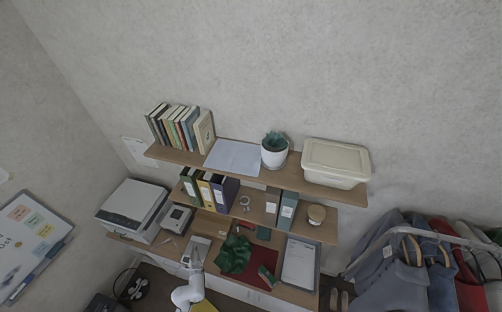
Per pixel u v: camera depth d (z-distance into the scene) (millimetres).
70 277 1464
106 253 1736
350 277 1394
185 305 968
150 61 928
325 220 1208
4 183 1027
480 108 667
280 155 869
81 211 1448
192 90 971
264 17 672
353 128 855
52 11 901
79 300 1572
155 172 1669
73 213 1395
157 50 878
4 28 925
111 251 1785
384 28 600
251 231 1641
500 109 652
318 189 868
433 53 605
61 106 1202
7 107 984
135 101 1146
